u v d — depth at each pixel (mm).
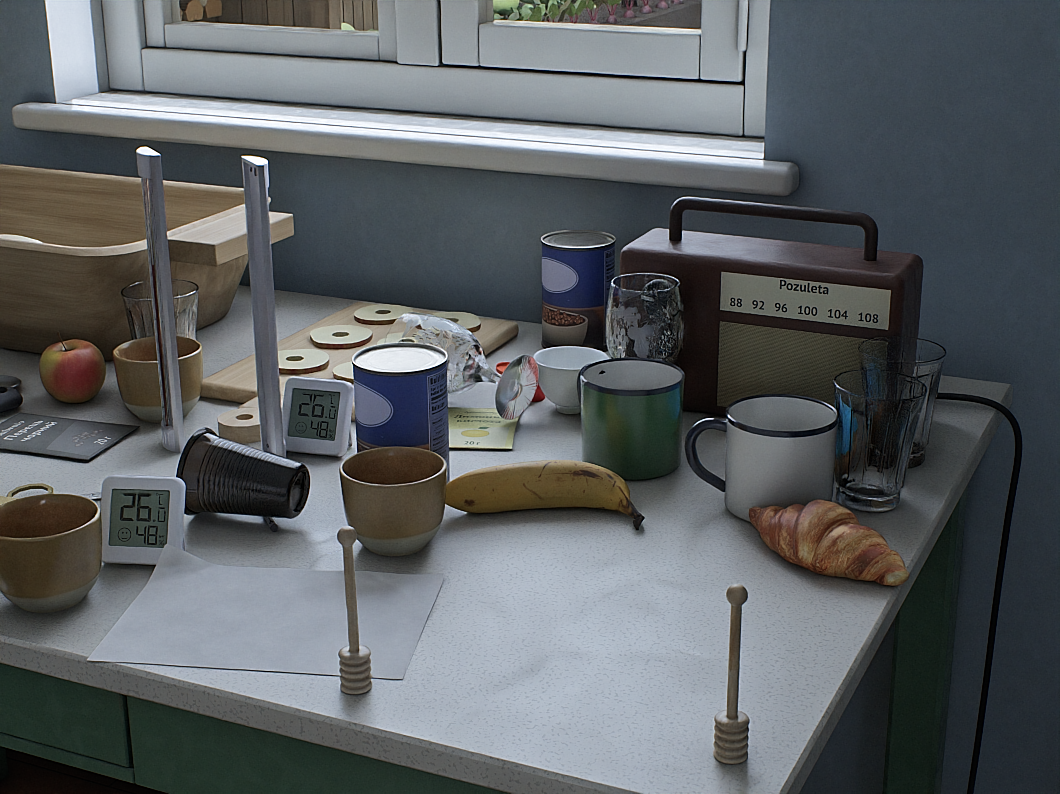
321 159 1864
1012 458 1631
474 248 1816
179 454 1406
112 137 1980
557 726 981
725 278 1435
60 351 1514
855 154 1602
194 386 1474
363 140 1787
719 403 1474
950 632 1606
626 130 1795
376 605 1132
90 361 1510
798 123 1616
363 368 1268
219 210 1808
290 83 1967
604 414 1326
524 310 1813
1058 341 1575
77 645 1082
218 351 1677
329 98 1951
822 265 1405
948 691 1649
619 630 1096
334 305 1832
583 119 1821
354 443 1427
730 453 1259
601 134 1774
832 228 1635
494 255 1808
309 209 1892
